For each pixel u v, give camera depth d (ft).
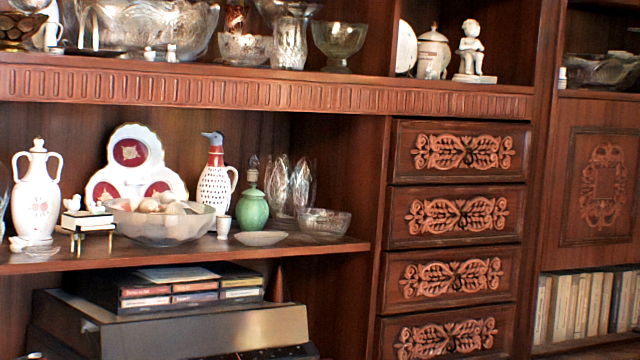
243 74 6.690
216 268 7.422
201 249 6.858
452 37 9.097
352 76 7.232
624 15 10.566
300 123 8.304
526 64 8.431
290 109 6.950
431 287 7.959
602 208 9.088
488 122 8.059
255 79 6.749
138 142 7.580
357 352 7.763
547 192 8.665
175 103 6.423
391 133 7.541
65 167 7.291
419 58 7.988
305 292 8.272
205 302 7.094
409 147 7.631
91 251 6.516
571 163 8.754
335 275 7.965
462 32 9.000
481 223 8.189
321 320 8.109
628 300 9.857
